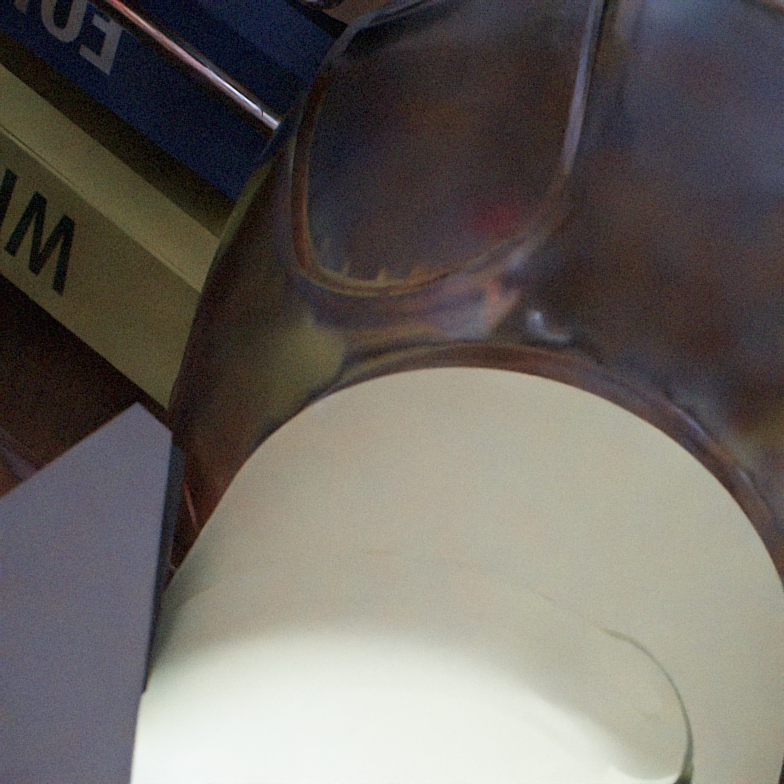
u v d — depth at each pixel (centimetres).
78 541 13.3
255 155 64.6
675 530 15.6
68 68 66.2
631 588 14.7
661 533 15.4
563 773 13.7
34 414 85.8
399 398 16.1
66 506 13.5
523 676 13.6
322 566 14.1
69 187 69.4
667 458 16.1
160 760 13.8
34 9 65.4
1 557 12.3
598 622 14.2
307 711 13.6
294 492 15.3
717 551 15.9
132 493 14.4
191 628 14.1
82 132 70.6
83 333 73.3
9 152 69.8
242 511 15.6
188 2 62.3
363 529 14.5
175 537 86.0
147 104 65.5
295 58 62.3
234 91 59.2
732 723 15.0
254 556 14.6
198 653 13.8
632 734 13.8
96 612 12.8
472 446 15.4
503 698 13.6
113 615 13.0
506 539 14.5
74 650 12.2
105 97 66.2
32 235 71.6
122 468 14.6
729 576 15.9
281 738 13.7
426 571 14.0
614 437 16.0
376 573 14.0
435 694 13.6
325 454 15.7
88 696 12.0
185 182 71.7
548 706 13.6
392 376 16.5
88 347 81.8
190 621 14.2
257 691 13.6
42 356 83.5
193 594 14.7
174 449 15.8
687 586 15.3
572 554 14.6
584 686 13.7
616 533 15.1
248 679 13.6
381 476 15.1
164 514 14.9
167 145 66.1
